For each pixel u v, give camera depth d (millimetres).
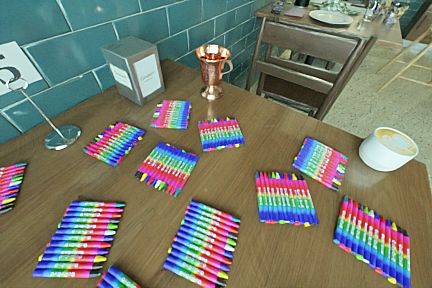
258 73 1881
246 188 350
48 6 376
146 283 250
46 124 444
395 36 962
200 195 337
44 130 431
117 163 373
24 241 278
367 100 1786
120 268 260
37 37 382
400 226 312
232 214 316
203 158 393
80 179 350
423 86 2003
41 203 317
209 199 332
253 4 1139
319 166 384
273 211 317
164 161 376
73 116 466
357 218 313
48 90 437
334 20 1084
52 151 391
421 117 1638
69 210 305
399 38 943
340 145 432
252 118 485
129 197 330
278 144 427
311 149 414
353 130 1493
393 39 930
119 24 510
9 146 396
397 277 259
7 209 303
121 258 268
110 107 495
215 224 298
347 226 302
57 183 343
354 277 262
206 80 495
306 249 284
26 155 382
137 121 462
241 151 409
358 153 417
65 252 265
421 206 338
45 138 408
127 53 420
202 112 495
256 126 465
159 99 527
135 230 294
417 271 270
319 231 302
